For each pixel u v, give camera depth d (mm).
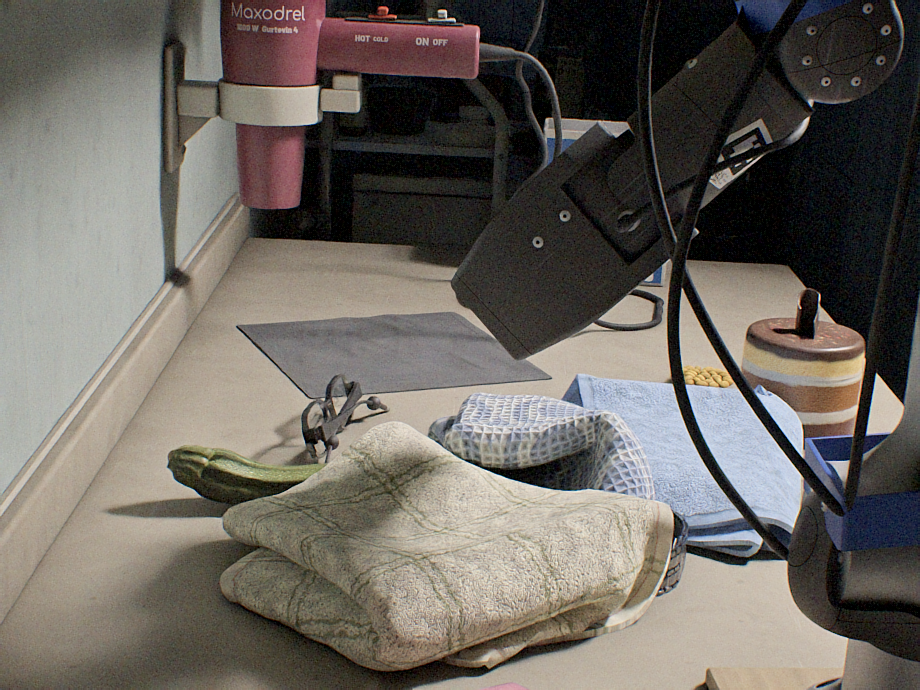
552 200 853
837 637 831
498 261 868
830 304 4011
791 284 1591
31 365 885
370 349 1292
